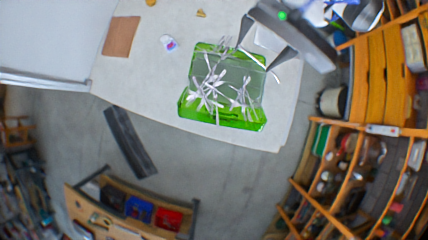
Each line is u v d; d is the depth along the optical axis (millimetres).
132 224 816
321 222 787
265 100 819
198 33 857
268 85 827
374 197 567
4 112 1548
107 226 771
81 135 1610
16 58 277
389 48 611
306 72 1716
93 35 763
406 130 366
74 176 1528
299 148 1614
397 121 463
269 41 845
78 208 777
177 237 833
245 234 1467
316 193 1105
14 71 276
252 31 861
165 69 835
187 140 1628
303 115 1659
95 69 834
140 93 820
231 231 1478
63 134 1602
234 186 1567
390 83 589
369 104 781
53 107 1643
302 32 142
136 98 817
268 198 1541
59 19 471
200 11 844
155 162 1595
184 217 1347
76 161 1562
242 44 852
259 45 844
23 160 1188
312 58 156
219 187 1565
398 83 509
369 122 736
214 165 1598
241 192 1556
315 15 164
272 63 324
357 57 1004
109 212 829
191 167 1593
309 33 145
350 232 401
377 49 749
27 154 1336
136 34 857
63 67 588
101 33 831
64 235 1222
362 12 156
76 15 573
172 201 1537
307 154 1493
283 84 828
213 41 852
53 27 450
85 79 791
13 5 186
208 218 1509
